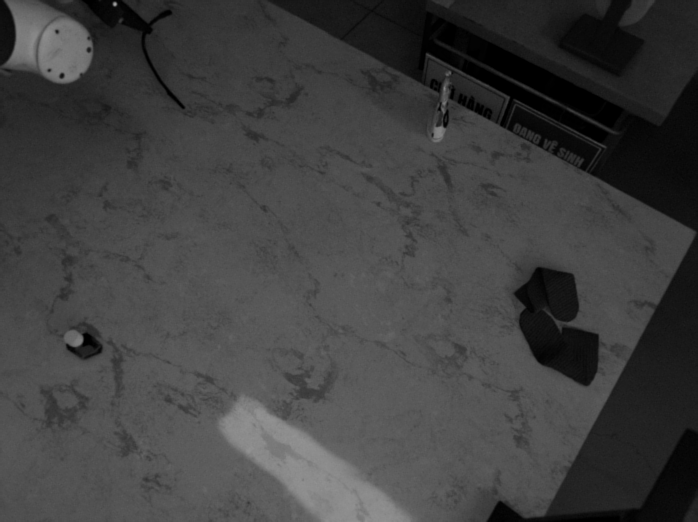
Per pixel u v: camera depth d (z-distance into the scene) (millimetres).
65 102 1268
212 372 979
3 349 1000
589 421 938
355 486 893
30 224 1120
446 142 1211
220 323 1021
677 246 1090
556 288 1031
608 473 1568
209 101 1268
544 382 969
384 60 2306
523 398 956
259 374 977
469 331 1012
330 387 966
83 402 956
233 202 1142
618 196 1144
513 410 947
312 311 1031
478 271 1067
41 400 958
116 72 1310
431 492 888
